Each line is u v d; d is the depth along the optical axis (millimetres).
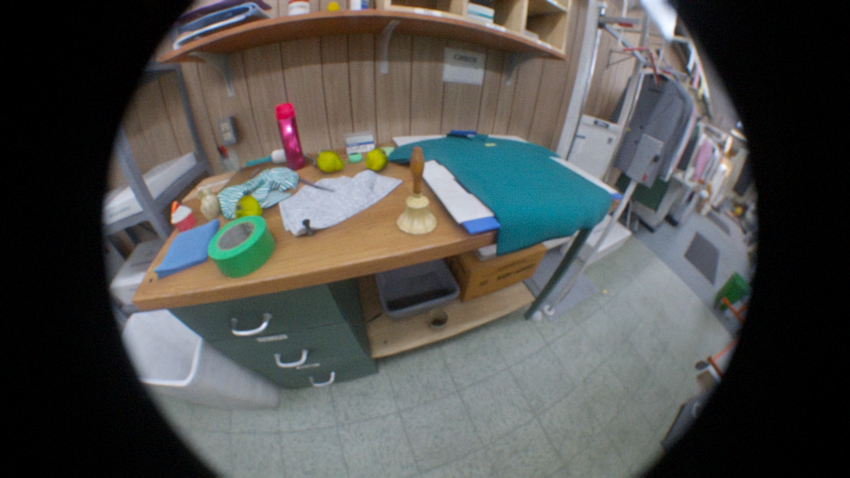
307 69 595
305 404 735
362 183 501
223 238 299
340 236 392
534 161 717
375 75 704
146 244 547
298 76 597
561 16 534
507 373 937
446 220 451
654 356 865
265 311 383
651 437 481
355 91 717
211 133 558
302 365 599
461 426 733
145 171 453
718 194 3421
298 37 492
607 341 1023
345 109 748
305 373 651
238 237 335
